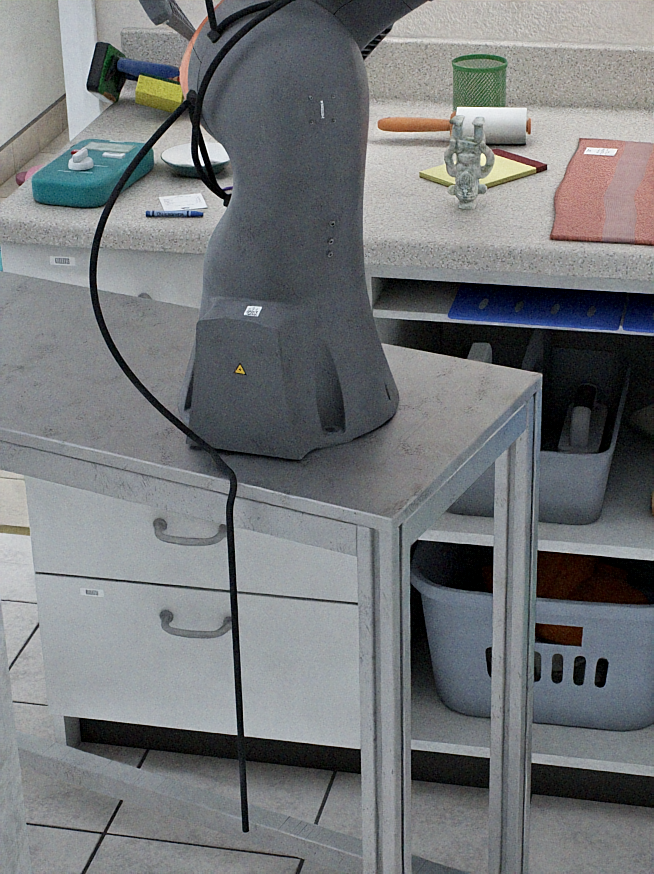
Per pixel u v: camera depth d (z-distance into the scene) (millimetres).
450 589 2753
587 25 2898
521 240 2441
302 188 1898
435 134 2847
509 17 2919
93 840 2828
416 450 2003
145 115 2968
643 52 2873
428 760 2918
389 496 1913
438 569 2982
